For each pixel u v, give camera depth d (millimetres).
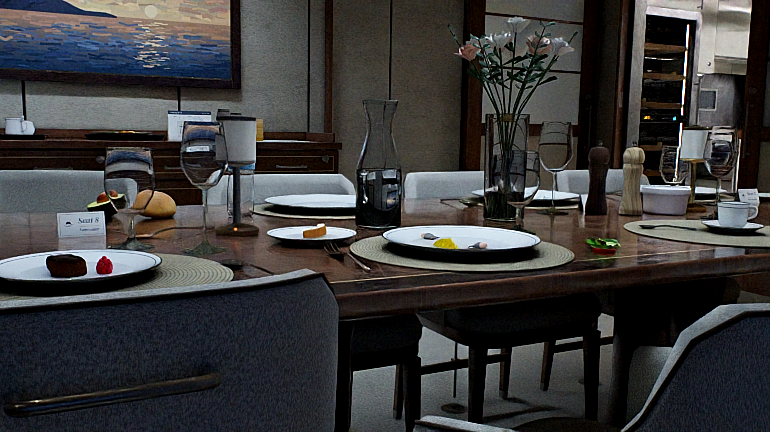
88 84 3434
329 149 3540
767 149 3766
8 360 546
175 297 599
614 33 4742
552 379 2753
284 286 660
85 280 846
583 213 1800
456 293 950
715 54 5512
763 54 3756
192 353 610
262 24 3786
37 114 3349
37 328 550
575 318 2023
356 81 4073
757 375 581
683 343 601
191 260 1068
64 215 1286
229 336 626
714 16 5457
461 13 4337
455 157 4441
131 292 599
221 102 3735
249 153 1323
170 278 941
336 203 1835
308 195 1907
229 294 625
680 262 1148
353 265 1067
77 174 2083
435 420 818
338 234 1322
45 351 555
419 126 4297
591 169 1767
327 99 3957
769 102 3753
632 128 4705
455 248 1147
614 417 1889
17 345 546
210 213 1664
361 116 4113
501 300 992
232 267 1036
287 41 3859
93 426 583
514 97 4550
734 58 5704
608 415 1913
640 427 613
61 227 1280
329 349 730
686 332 605
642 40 4653
